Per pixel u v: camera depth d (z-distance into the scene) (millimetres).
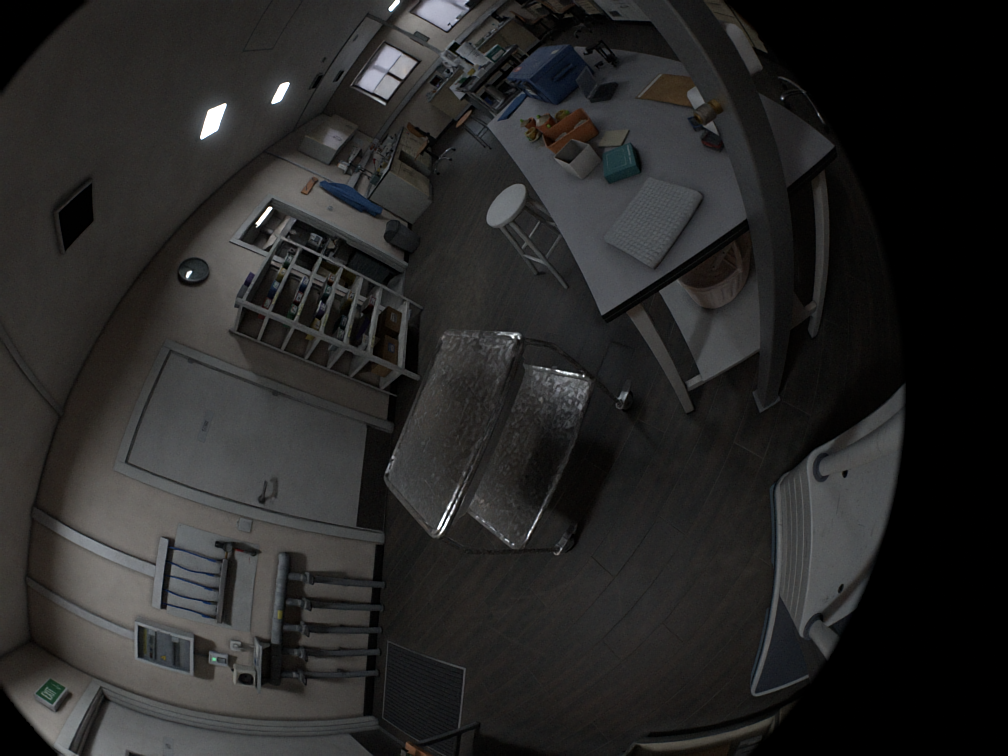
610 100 553
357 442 2627
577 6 1532
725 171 261
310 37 1810
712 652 393
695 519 721
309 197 3609
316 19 1520
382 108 5175
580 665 805
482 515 1184
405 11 2994
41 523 875
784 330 307
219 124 1779
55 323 971
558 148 685
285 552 1911
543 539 1269
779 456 481
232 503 1836
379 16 2736
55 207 593
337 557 2105
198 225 2470
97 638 801
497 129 1193
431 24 3268
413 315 3382
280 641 1512
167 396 1835
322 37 2031
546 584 1148
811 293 373
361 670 1744
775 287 246
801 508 201
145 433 1645
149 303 1946
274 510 2001
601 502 1100
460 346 1028
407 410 2785
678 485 832
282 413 2342
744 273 525
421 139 5795
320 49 2311
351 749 1077
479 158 3410
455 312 2653
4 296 456
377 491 2538
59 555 891
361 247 3854
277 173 3463
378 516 2443
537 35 3083
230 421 2069
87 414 1389
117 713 456
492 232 2557
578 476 1246
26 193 343
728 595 469
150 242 1876
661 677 500
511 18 2609
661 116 388
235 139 2325
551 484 964
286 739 1044
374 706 1582
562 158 657
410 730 1222
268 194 3184
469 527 1693
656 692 471
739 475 618
